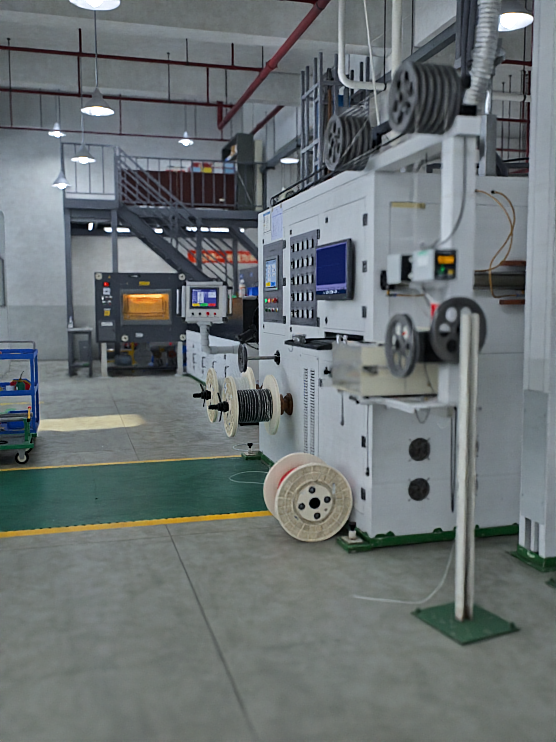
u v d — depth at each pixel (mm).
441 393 2871
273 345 5278
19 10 7350
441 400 2872
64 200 12401
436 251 2471
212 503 4431
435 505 3683
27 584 3169
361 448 3695
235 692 2289
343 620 2797
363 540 3650
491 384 3709
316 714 2158
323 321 4205
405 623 2770
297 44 8280
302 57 10479
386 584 3155
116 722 2120
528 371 3403
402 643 2607
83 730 2081
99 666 2448
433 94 2648
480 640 2625
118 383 11296
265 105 14670
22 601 2987
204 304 8148
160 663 2467
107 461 5655
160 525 4009
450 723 2110
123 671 2414
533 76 3309
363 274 3608
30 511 4272
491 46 3285
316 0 6913
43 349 15905
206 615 2846
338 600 2986
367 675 2383
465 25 3757
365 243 3573
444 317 2698
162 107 16134
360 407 3693
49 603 2966
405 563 3410
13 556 3523
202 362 10673
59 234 15789
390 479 3604
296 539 3762
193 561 3444
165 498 4549
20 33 9540
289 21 8082
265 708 2190
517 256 3686
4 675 2392
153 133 16130
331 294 3898
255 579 3216
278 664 2457
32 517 4151
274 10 8027
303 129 9168
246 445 6282
